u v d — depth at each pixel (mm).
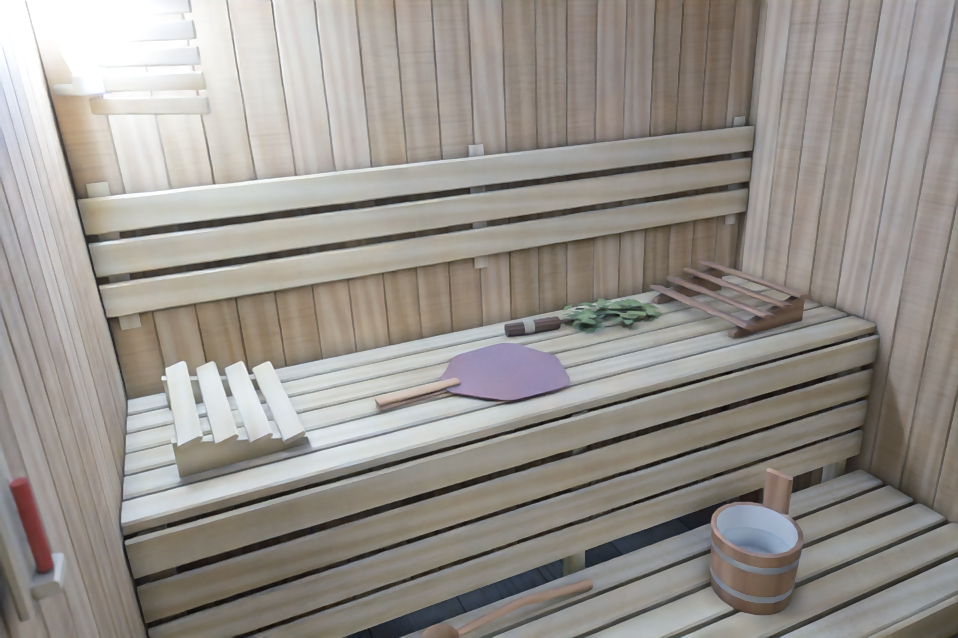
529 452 1601
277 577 1433
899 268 1899
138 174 1614
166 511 1314
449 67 1829
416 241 1910
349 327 1941
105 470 1258
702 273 2230
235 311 1800
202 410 1678
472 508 1584
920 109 1771
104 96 1541
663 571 1757
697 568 1762
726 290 2298
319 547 1452
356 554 1495
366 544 1497
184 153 1639
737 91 2228
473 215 1955
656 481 1803
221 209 1681
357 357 1926
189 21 1310
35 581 620
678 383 1747
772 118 2196
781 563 1555
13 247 914
